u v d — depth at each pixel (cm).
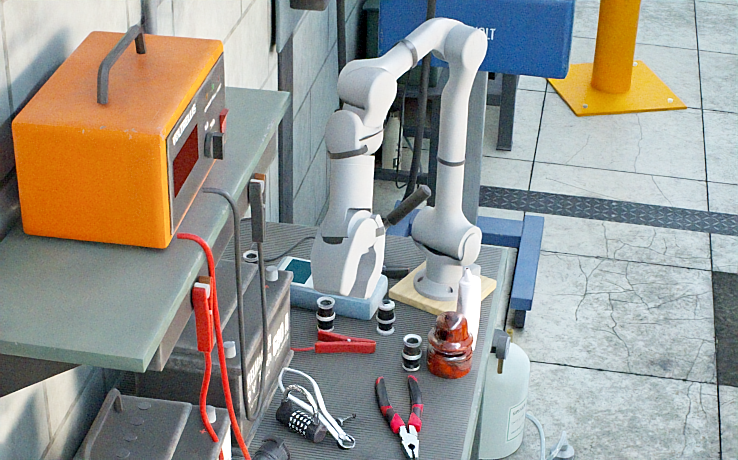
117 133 162.2
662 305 406.1
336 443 212.4
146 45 183.3
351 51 419.4
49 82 173.1
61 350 153.8
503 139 486.5
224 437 188.6
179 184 170.4
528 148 489.4
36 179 167.4
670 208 454.6
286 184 344.0
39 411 197.4
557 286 413.5
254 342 206.5
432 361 227.2
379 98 206.6
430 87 428.5
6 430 185.8
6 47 170.3
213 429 188.8
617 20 511.9
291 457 210.1
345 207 209.5
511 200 456.4
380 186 463.2
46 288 163.8
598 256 428.6
